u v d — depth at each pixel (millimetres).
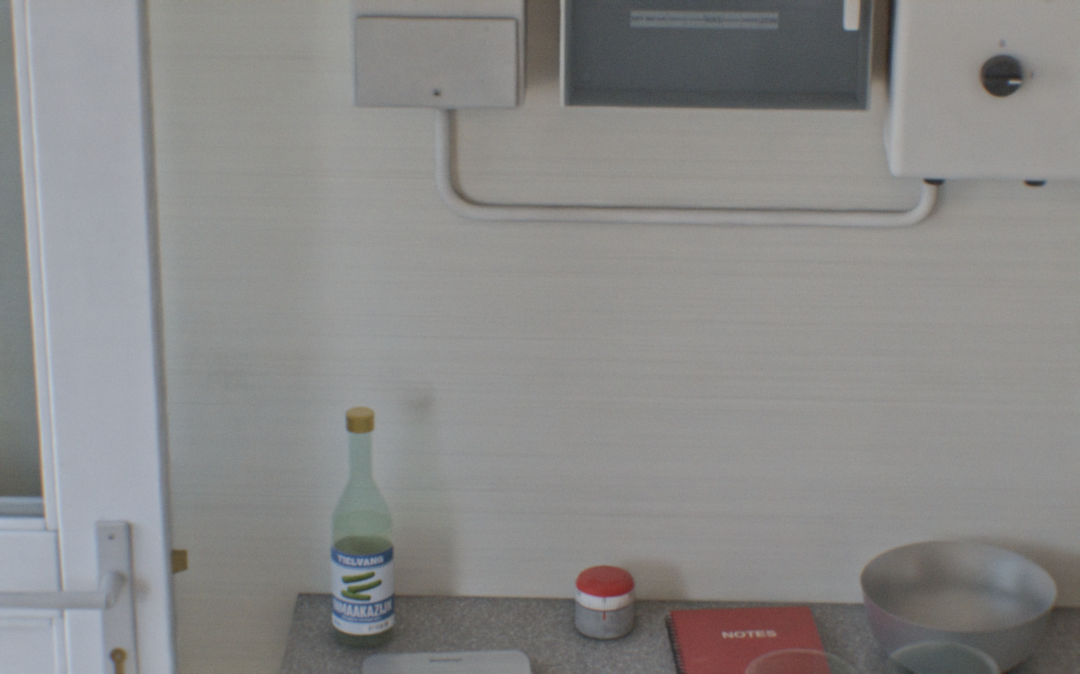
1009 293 3056
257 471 3159
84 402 2847
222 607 3223
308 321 3091
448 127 2990
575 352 3096
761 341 3084
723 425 3122
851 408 3110
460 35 2883
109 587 2874
